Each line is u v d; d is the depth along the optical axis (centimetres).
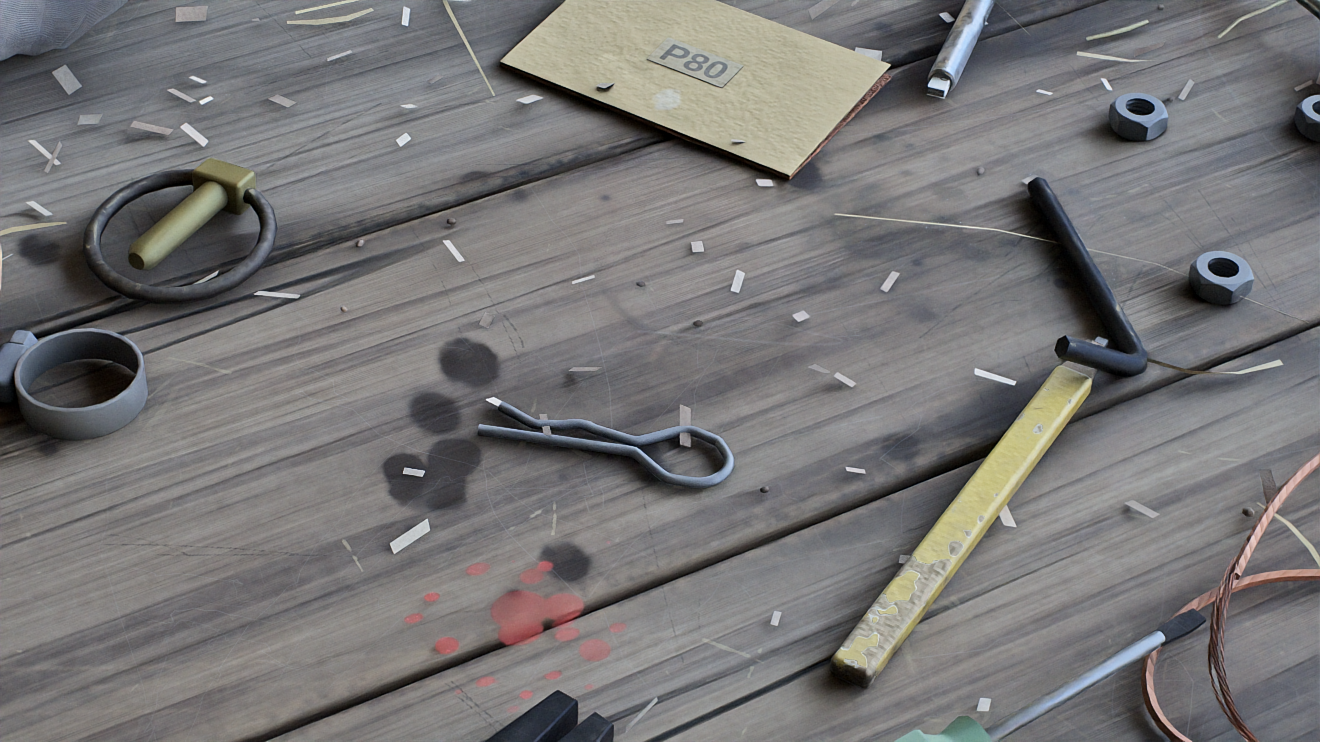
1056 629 67.9
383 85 85.9
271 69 86.4
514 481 71.5
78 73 85.9
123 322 76.2
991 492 70.7
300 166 82.4
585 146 83.6
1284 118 85.9
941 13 89.7
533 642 67.0
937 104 85.9
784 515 70.8
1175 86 87.1
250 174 79.8
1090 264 78.6
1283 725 65.6
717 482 71.4
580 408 73.9
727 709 65.5
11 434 72.4
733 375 75.2
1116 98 86.5
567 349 75.9
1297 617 68.5
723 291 78.1
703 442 73.0
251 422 73.0
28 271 77.9
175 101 84.9
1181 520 71.2
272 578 68.4
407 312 76.9
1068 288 78.7
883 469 72.3
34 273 77.9
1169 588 69.2
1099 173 83.3
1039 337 76.9
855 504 71.8
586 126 84.5
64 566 68.5
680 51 86.8
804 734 64.9
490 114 84.8
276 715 64.8
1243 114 86.0
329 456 72.1
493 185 82.0
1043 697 64.3
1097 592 69.0
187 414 73.2
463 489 71.2
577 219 80.6
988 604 68.5
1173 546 70.4
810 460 72.5
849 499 71.6
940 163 83.4
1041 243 80.4
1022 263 79.6
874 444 73.1
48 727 64.3
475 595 68.2
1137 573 69.6
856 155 83.6
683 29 87.8
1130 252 80.2
